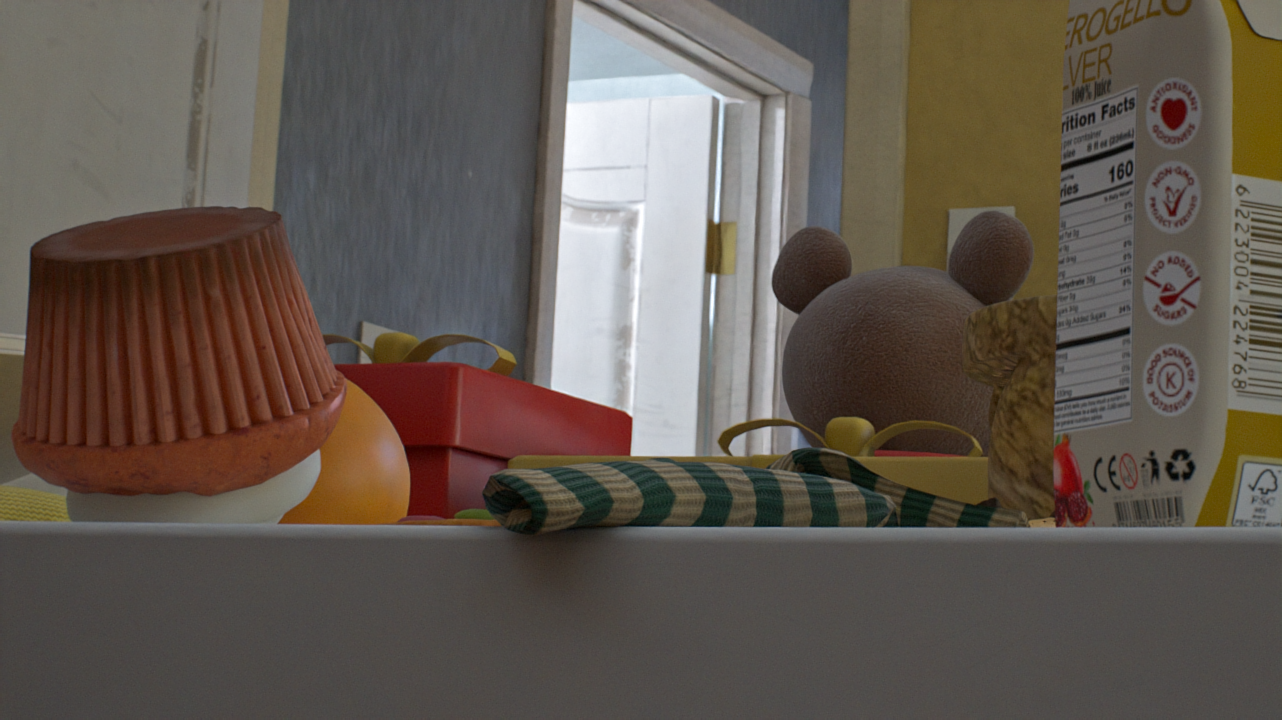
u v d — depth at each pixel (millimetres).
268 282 625
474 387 1038
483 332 3983
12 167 2783
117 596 542
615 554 500
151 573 540
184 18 3148
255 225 633
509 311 4050
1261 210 506
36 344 624
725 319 4898
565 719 498
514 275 4067
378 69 3763
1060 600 465
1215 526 497
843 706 477
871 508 540
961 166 2943
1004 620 469
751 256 4887
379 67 3765
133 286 611
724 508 517
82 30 2922
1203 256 501
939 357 1225
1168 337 501
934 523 596
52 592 548
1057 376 526
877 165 2963
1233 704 450
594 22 4519
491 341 4002
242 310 619
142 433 610
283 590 527
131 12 3026
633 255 4950
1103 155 521
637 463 515
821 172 5053
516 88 4091
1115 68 521
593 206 4990
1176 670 455
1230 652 452
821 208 5047
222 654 530
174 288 612
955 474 944
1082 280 522
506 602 507
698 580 493
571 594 502
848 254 1297
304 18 3610
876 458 956
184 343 612
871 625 478
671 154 4948
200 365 613
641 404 4883
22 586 552
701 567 493
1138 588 460
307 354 635
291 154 3574
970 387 1229
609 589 499
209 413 613
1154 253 504
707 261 4896
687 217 4915
